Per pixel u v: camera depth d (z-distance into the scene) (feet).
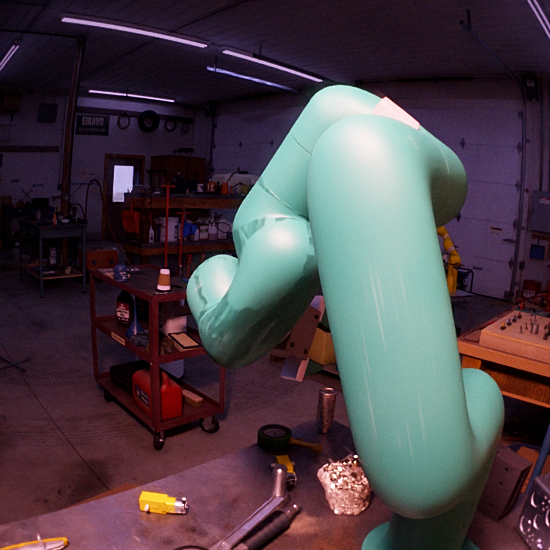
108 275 7.803
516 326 4.644
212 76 28.016
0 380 8.875
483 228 21.978
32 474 5.870
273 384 10.502
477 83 21.182
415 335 0.788
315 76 23.664
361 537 1.708
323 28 17.763
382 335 0.813
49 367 10.061
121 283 7.301
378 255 0.807
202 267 1.594
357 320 0.843
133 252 19.672
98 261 19.766
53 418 7.737
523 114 19.302
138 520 1.713
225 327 1.385
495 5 12.206
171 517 1.771
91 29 17.648
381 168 0.805
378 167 0.807
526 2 11.221
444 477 0.788
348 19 16.461
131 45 20.742
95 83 28.984
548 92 18.358
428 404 0.784
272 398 9.748
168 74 27.434
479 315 18.158
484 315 18.197
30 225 16.656
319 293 20.667
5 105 25.972
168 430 7.982
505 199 20.897
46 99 29.136
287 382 10.667
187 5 15.644
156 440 7.126
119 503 1.809
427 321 0.784
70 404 8.418
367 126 0.837
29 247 24.570
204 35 19.593
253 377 10.836
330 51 21.205
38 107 27.959
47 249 25.048
